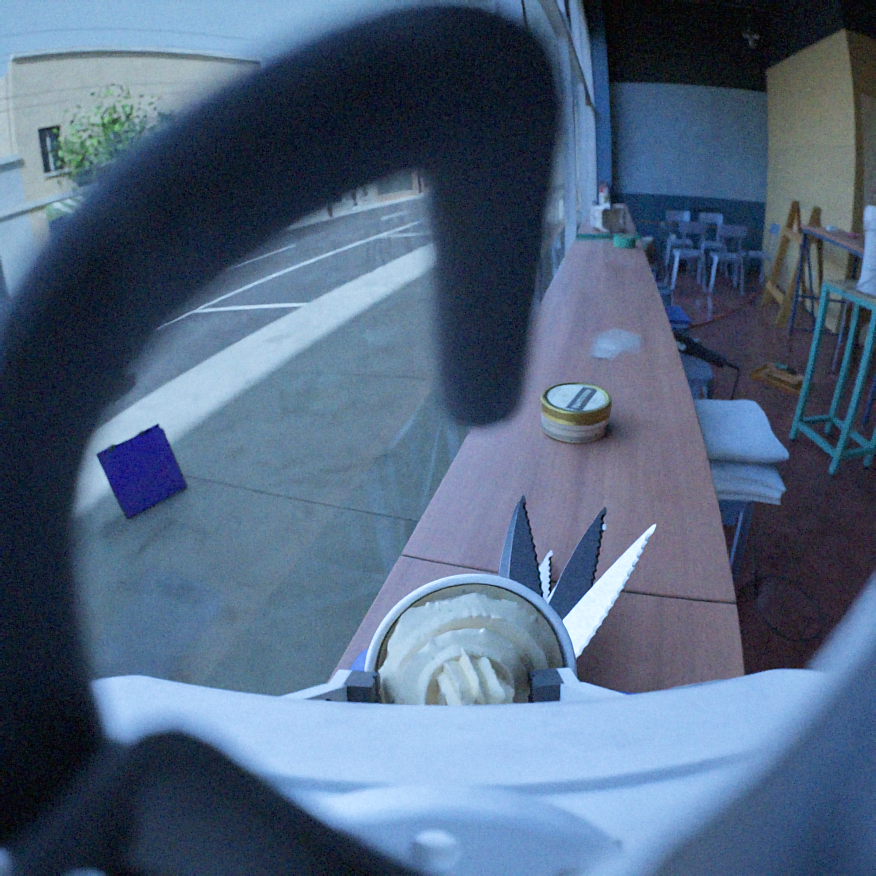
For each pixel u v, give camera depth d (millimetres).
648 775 70
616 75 5629
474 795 51
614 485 555
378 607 432
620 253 1879
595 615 287
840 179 3331
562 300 1274
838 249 3606
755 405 1087
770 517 1888
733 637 349
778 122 4738
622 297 1269
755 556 1711
